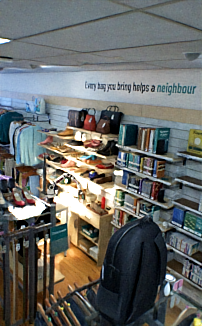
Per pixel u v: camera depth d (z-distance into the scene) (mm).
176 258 3339
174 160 2931
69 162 4654
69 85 4696
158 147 3109
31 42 1997
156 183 3199
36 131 5239
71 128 4217
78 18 1264
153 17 1164
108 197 4199
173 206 3130
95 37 1663
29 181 5414
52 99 5121
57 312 1771
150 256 1371
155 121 3343
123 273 1290
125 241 1304
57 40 1848
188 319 1758
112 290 1349
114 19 1237
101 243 4003
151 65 2966
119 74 3749
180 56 2164
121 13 1126
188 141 2912
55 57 2831
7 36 1835
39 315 1725
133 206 3500
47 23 1398
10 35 1791
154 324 1585
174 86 3103
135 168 3398
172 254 3371
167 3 969
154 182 3189
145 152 3198
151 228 1371
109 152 3747
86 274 3885
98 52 2258
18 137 5095
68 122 4673
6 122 5854
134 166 3408
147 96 3418
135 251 1292
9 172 6174
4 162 6180
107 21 1279
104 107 4018
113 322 1368
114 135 3666
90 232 4273
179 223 3007
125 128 3426
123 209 3631
